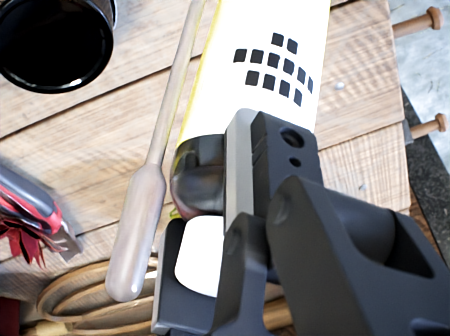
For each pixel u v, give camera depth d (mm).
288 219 87
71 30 304
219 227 143
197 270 139
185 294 152
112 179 466
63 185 462
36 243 446
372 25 387
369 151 494
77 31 305
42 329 616
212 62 166
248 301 94
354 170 511
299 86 161
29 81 325
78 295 584
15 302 586
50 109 398
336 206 87
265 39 164
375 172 519
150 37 367
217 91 157
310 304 72
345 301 64
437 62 1593
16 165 435
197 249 141
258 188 117
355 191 537
